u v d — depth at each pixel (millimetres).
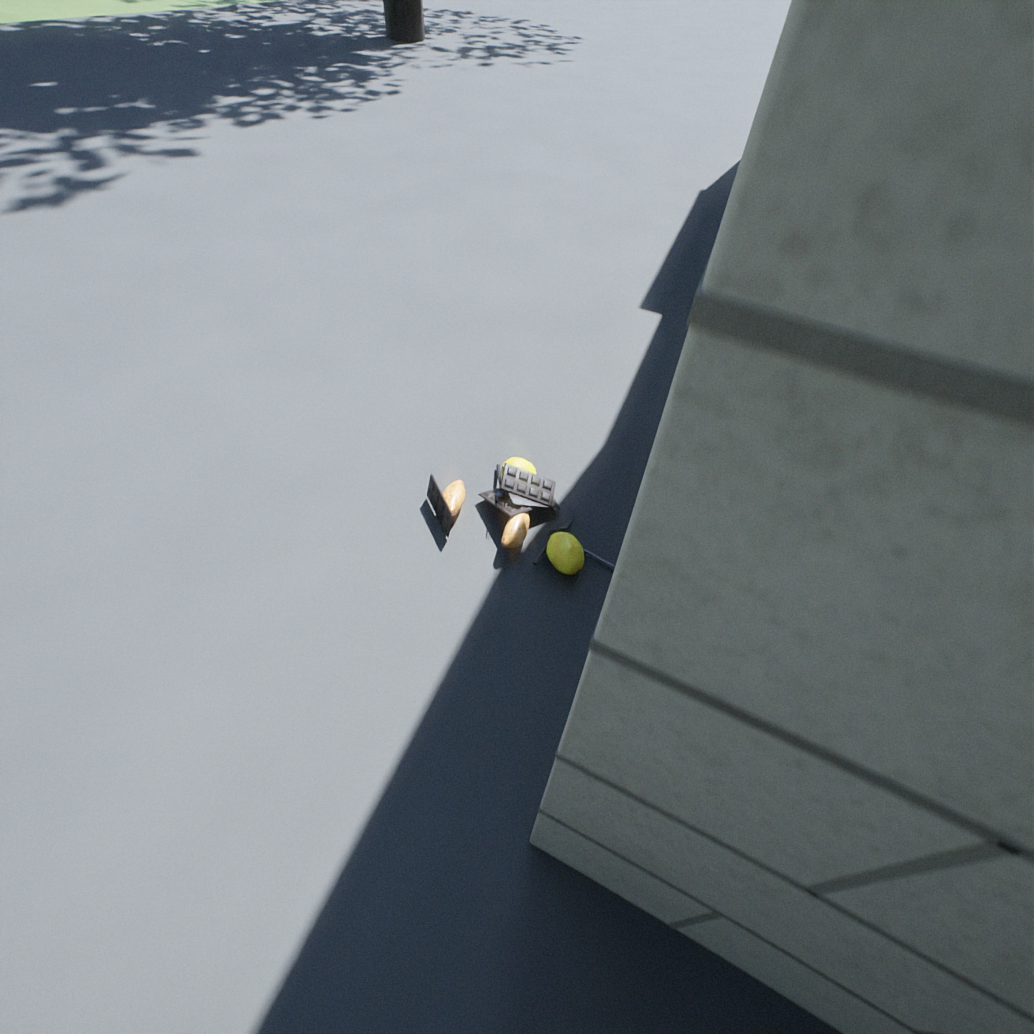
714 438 173
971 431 137
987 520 151
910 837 284
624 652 288
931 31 97
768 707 262
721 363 155
